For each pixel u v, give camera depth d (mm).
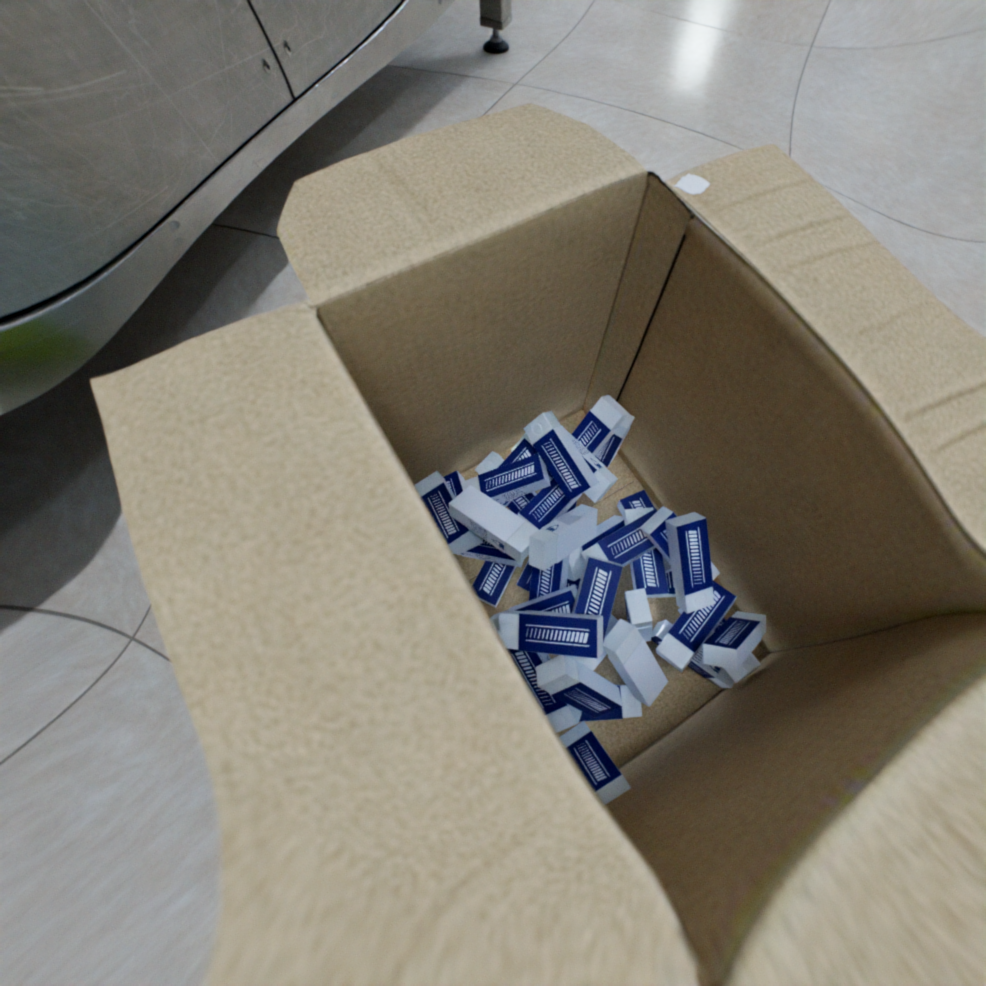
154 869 309
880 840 134
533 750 137
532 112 262
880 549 229
